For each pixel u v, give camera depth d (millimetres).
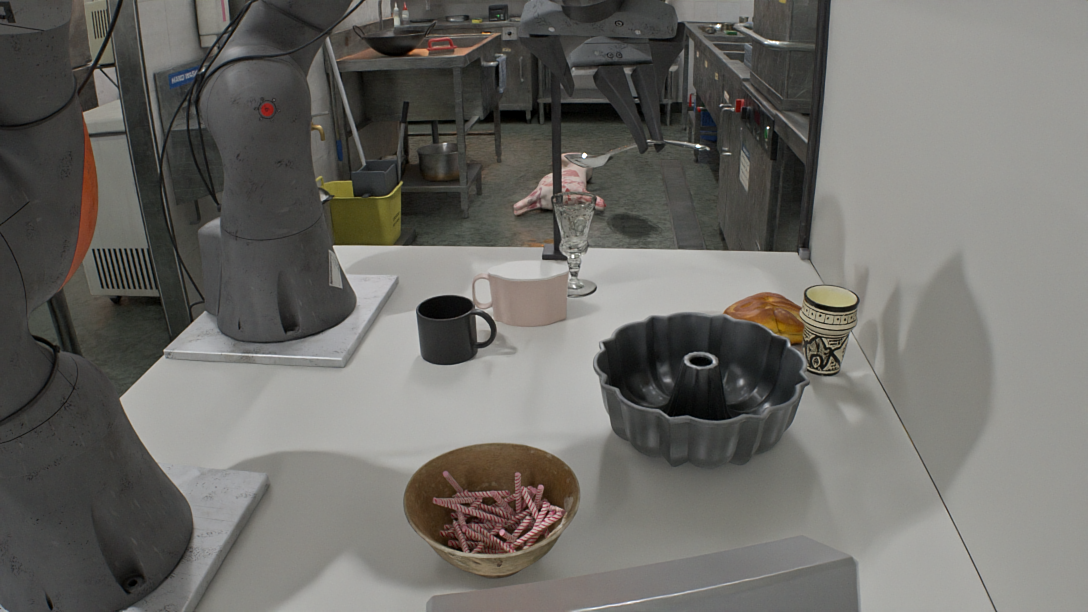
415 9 6420
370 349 1144
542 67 6000
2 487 571
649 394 1000
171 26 2317
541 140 5664
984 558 665
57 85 511
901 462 851
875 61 1031
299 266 1133
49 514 590
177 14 2344
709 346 1014
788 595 142
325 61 3706
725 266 1415
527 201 4009
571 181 4045
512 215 4046
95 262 2953
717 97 3593
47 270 564
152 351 2707
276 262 1114
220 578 702
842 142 1214
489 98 4437
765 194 2393
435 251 1517
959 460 747
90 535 614
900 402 936
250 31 1060
